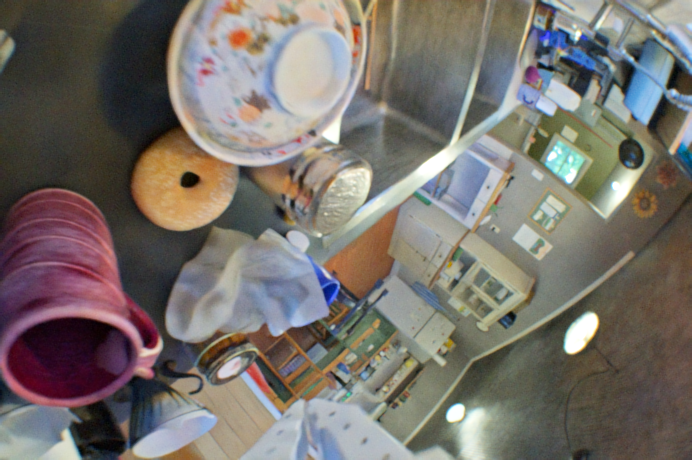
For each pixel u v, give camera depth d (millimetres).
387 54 515
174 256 226
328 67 118
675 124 274
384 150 549
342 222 214
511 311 3275
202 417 266
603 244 1816
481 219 2687
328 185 170
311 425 82
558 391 1584
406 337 4734
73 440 127
